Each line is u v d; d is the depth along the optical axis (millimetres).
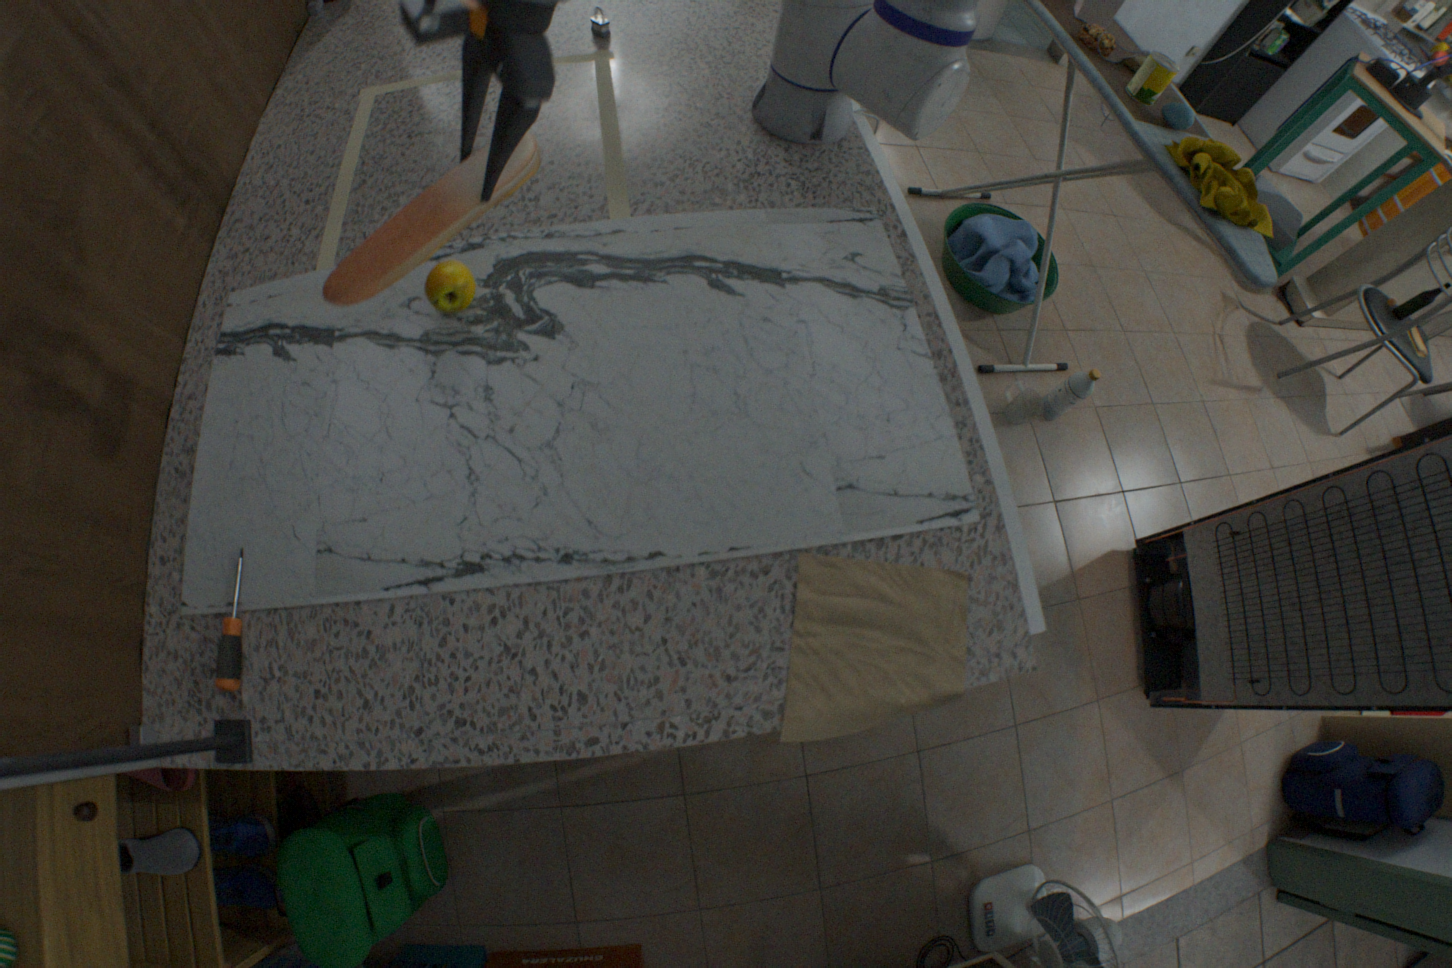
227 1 779
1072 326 1749
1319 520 859
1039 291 1512
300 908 798
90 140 534
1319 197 2254
